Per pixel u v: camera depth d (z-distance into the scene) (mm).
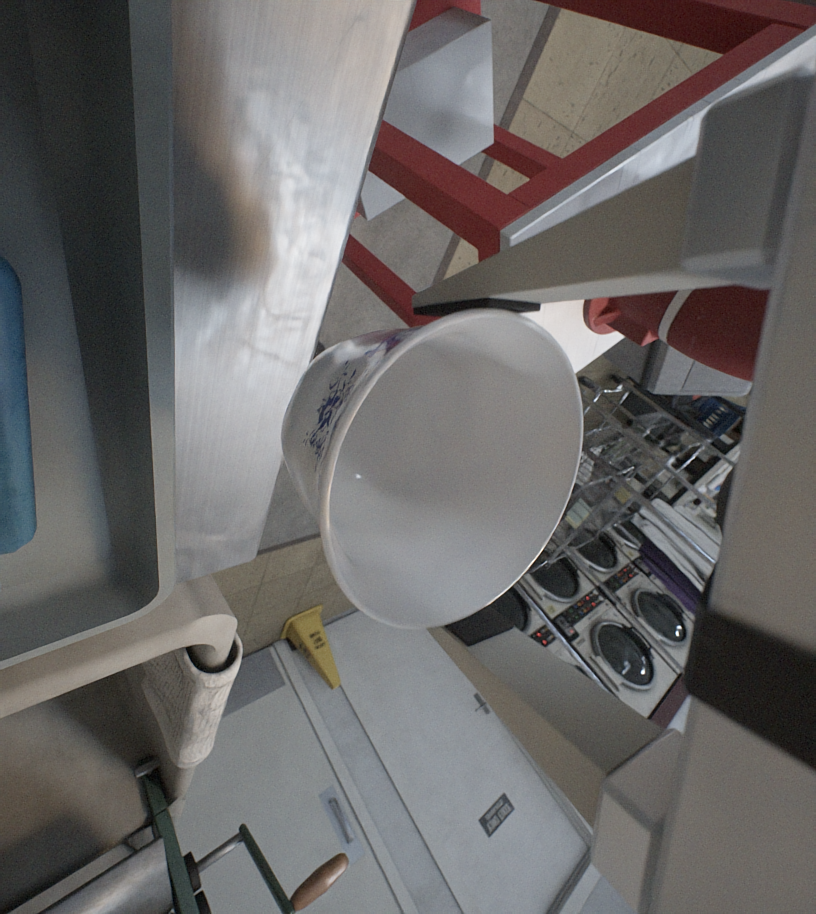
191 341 180
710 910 54
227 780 2269
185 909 647
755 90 53
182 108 129
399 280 781
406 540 155
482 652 120
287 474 1752
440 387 168
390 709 2928
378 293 811
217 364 194
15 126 111
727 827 52
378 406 171
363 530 154
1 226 122
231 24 123
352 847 2265
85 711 767
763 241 54
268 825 2203
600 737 94
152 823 739
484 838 2599
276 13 127
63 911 551
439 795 2671
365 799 2446
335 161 164
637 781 83
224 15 121
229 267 168
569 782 94
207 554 284
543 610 3996
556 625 3920
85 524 208
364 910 2113
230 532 282
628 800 80
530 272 89
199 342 182
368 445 174
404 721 2907
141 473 184
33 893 636
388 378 168
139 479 188
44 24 102
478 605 134
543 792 2919
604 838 84
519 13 1055
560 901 2491
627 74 1363
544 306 501
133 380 155
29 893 618
